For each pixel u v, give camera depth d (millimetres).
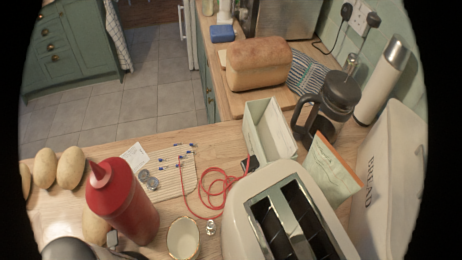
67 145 1592
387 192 320
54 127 1692
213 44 838
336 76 438
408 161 337
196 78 2150
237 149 546
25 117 1741
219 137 566
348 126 615
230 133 576
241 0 845
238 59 558
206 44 836
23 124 1687
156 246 401
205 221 436
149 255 390
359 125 617
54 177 449
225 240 308
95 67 1849
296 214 309
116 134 1689
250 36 814
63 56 1668
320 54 844
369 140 492
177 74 2174
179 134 566
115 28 1712
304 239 241
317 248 272
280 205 265
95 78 1992
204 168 509
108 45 1749
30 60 1547
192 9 1741
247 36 826
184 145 541
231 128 587
